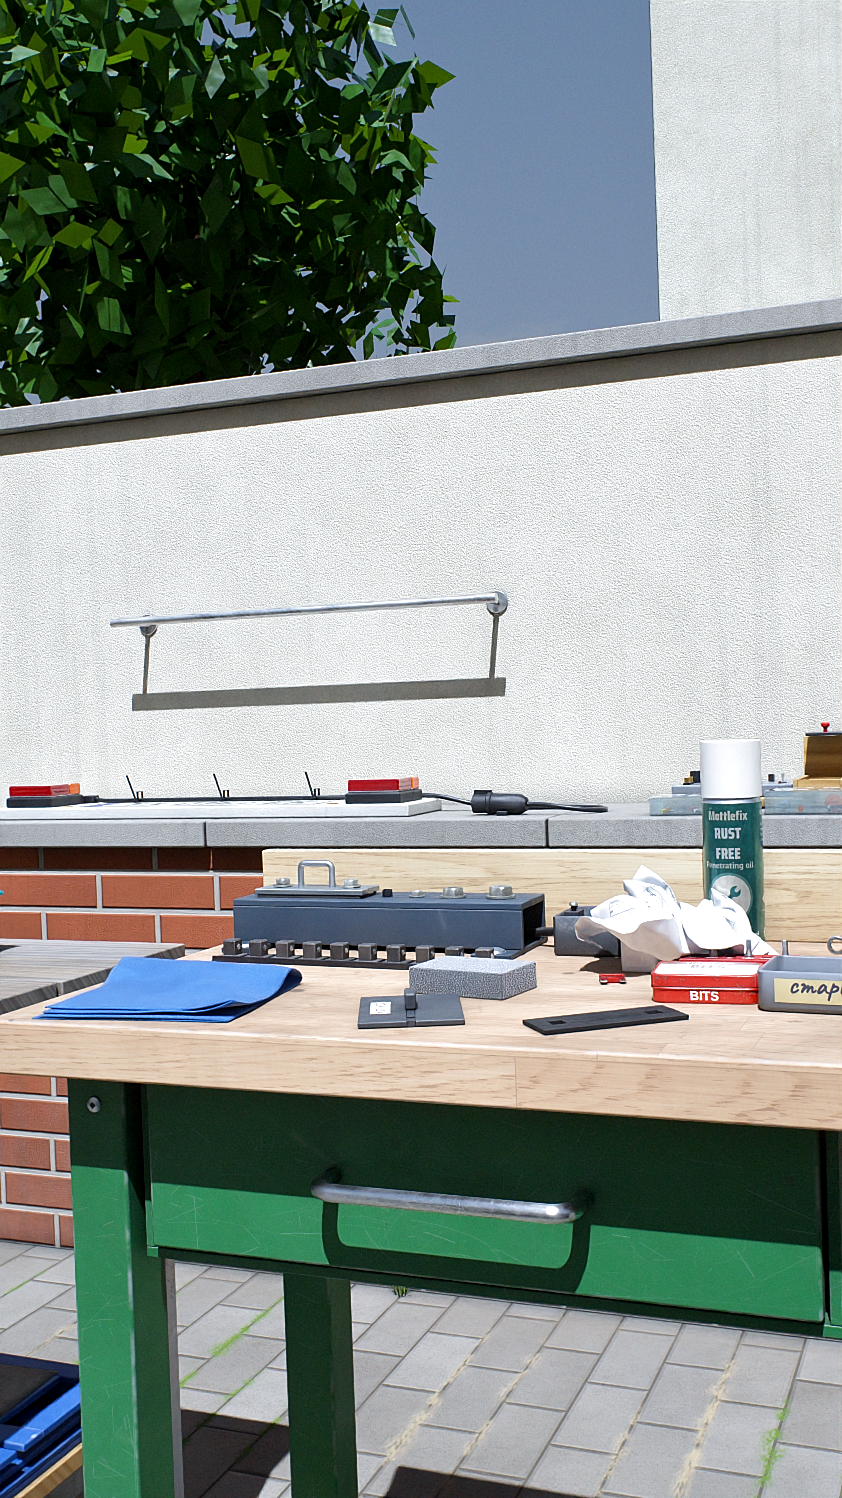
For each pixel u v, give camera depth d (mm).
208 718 3115
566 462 2808
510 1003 1041
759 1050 872
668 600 2745
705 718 2727
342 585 2990
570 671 2820
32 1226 2901
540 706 2844
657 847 2414
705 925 1119
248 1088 975
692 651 2732
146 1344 1084
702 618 2723
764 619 2682
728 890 1217
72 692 3238
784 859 1265
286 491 3029
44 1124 2882
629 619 2774
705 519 2715
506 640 2865
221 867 2716
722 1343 2346
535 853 1348
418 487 2921
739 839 1214
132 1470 1072
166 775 3158
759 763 1224
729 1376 2230
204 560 3105
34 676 3274
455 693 2908
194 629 3120
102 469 3190
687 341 2686
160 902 2767
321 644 3012
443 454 2899
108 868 2807
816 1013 970
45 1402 1557
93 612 3211
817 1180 890
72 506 3222
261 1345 2400
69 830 2801
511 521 2853
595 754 2807
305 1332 1388
